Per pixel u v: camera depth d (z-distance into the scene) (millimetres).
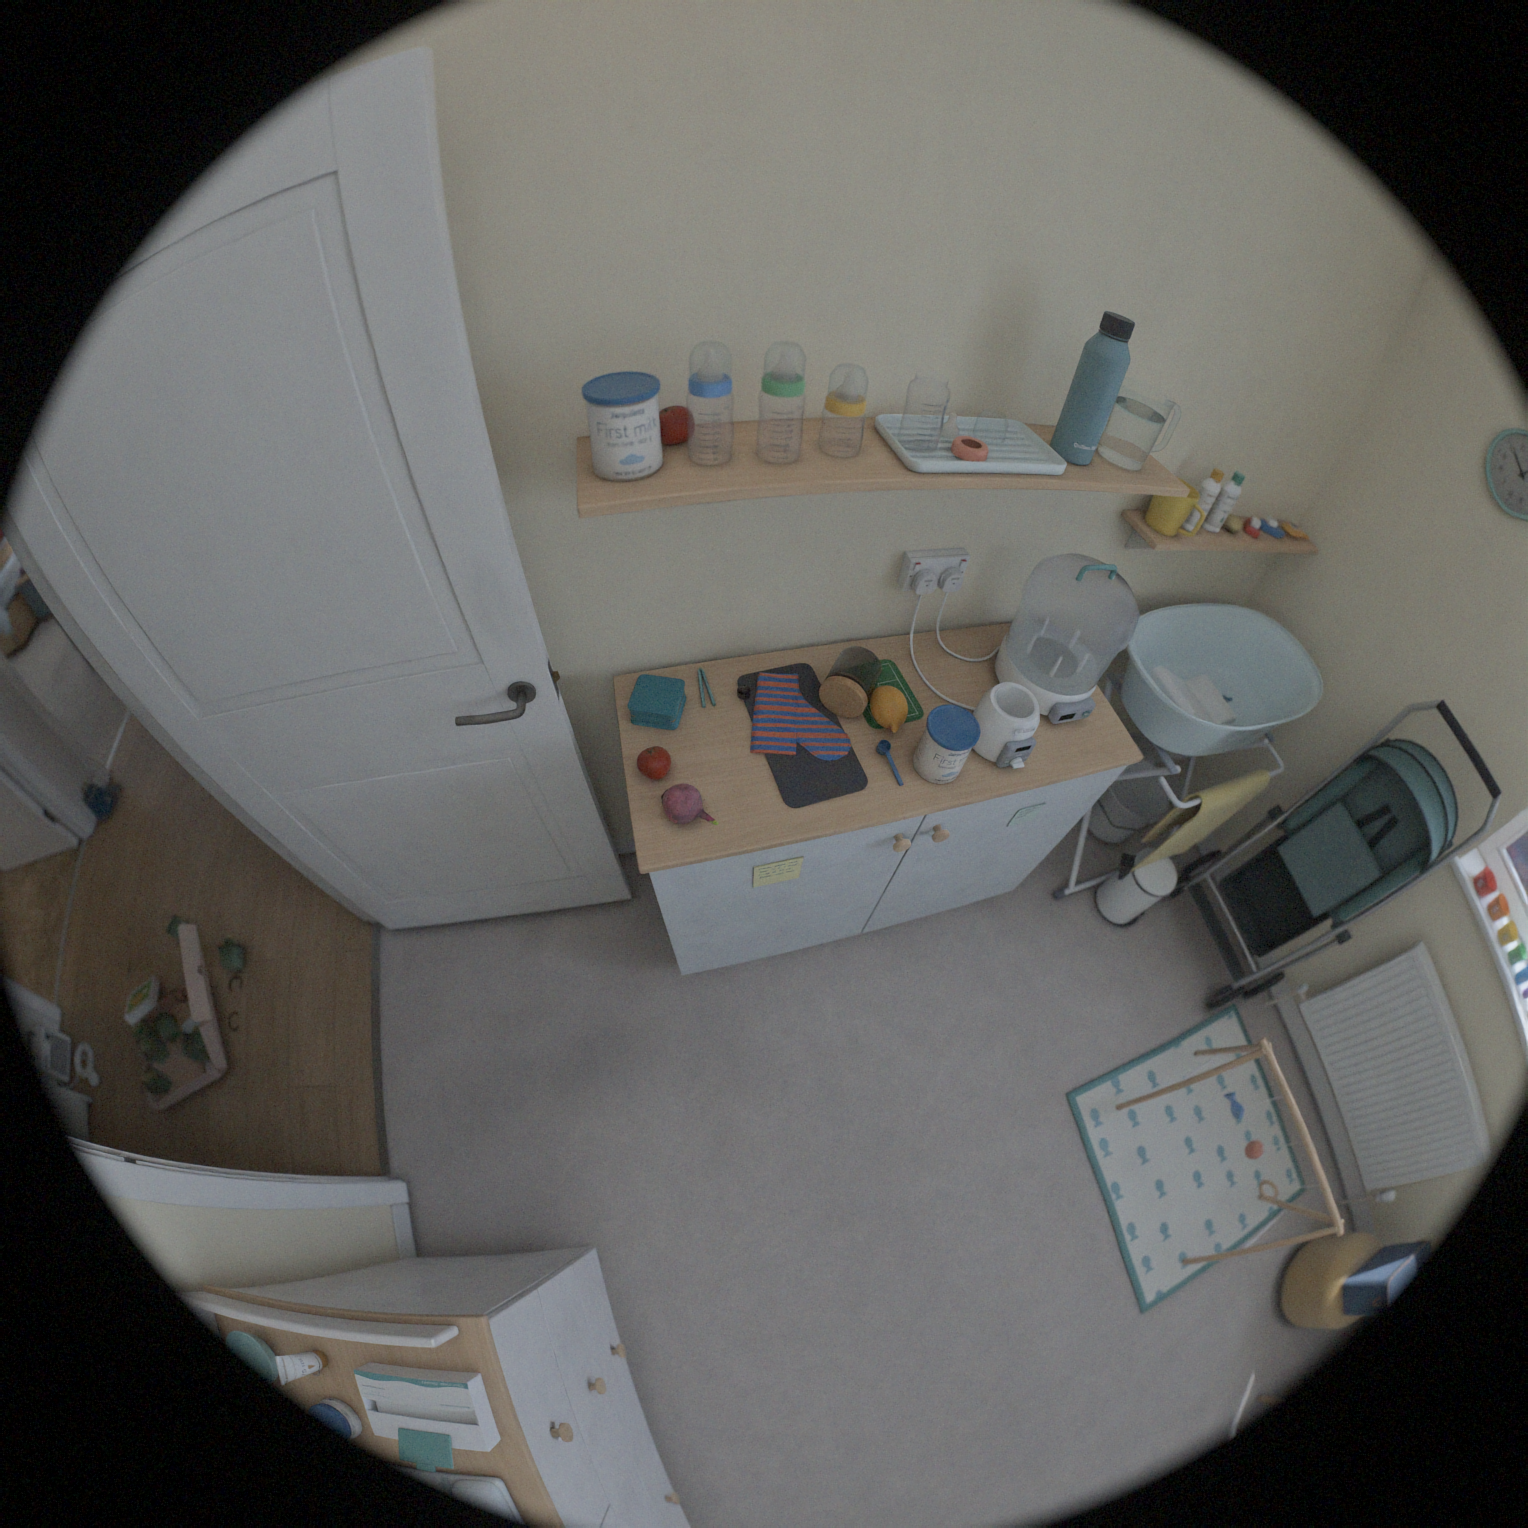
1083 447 909
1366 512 1207
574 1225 1285
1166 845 1622
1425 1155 948
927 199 659
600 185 558
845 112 536
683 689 1206
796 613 1306
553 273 639
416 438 622
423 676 937
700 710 1238
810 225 670
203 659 745
